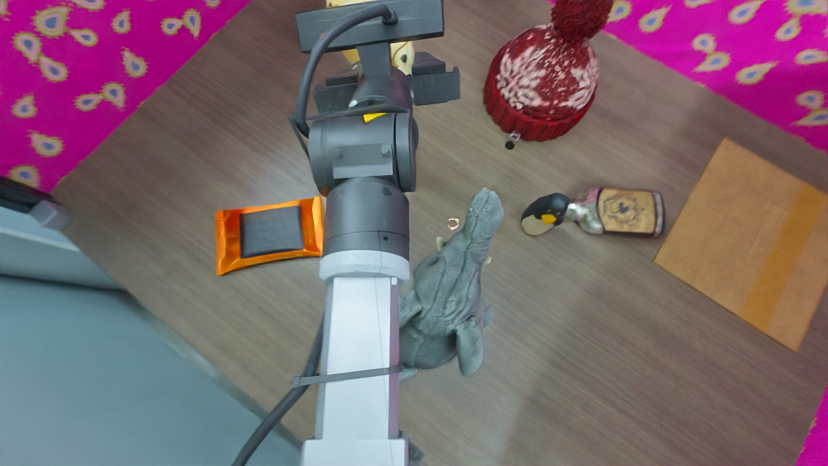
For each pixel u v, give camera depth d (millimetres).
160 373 938
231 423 947
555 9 522
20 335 726
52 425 589
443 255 440
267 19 774
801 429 573
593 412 579
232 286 629
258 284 630
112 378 794
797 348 600
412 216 662
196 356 1164
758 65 646
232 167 686
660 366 596
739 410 580
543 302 623
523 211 665
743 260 638
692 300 624
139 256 642
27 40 523
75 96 616
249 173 683
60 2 528
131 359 908
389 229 215
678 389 588
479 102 723
